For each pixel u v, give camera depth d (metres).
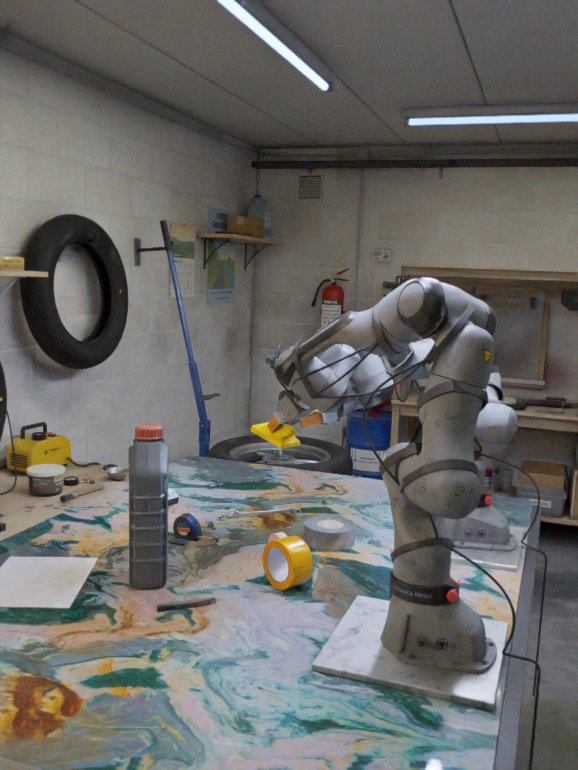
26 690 1.282
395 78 3.301
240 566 1.860
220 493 2.464
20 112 2.967
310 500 2.426
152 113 3.913
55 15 2.646
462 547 2.004
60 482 2.724
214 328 4.867
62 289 3.318
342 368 1.752
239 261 5.160
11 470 3.022
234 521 2.193
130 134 3.734
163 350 4.245
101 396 3.686
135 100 3.749
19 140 2.975
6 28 2.815
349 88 3.535
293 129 4.558
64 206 3.285
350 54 2.971
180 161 4.243
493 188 4.824
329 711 1.256
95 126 3.449
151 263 4.033
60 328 3.023
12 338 3.035
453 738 1.196
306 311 5.338
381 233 5.093
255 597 1.686
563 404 4.281
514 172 4.771
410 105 3.804
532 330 4.683
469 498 1.316
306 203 5.235
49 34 2.868
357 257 5.144
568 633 3.365
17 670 1.344
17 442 2.978
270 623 1.563
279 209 5.306
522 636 1.557
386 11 2.475
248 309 5.388
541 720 2.686
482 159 4.727
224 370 5.079
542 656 3.148
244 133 4.754
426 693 1.313
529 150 4.726
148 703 1.258
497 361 4.775
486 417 1.978
